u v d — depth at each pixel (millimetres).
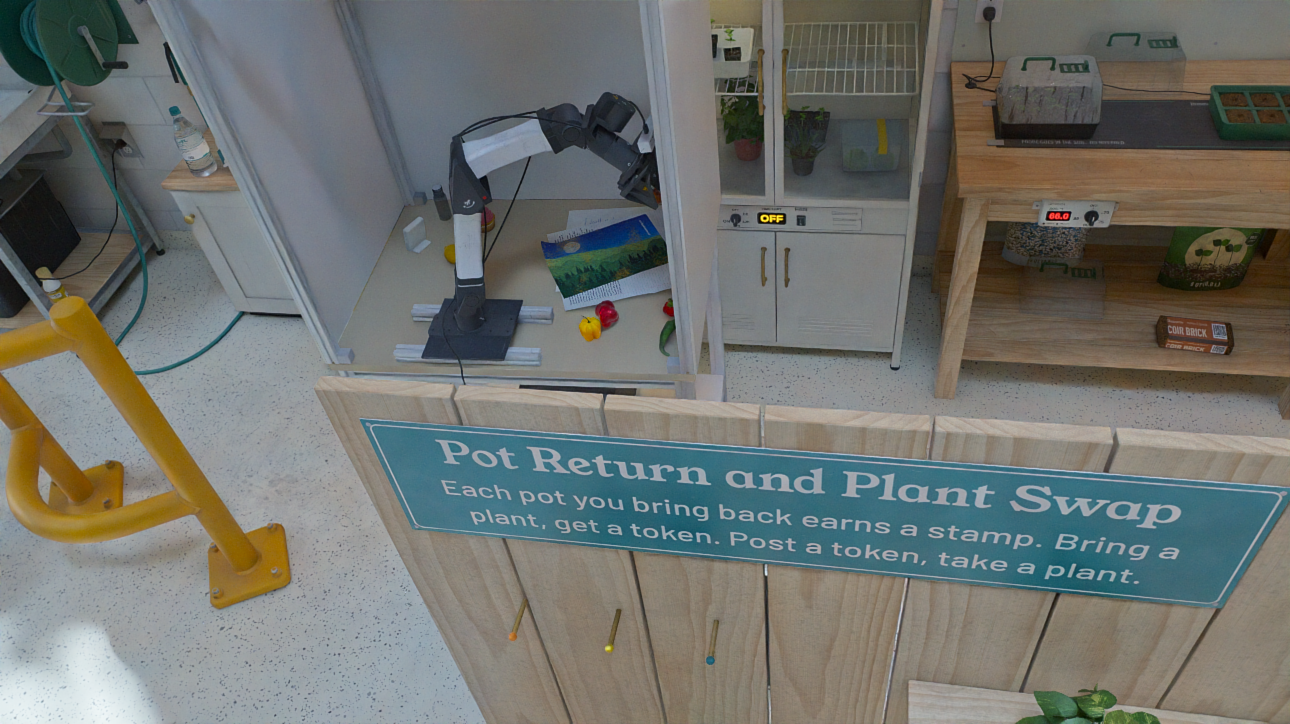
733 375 3287
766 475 944
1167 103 2627
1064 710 1048
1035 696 1064
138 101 3591
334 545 2983
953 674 1164
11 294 3717
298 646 2755
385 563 2917
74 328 2196
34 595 2976
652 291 2333
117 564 3023
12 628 2902
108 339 2280
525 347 2256
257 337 3686
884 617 1098
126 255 3949
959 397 3115
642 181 1986
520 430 964
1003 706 1154
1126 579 961
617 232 2507
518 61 2350
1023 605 1030
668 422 916
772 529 1009
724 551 1055
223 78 1860
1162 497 863
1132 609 1000
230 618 2843
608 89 2371
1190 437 824
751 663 1236
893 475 909
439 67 2393
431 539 1155
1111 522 901
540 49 2319
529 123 1940
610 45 2285
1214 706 1109
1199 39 2718
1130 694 1123
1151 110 2613
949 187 3124
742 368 3305
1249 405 2970
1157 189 2393
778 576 1076
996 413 3055
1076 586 984
